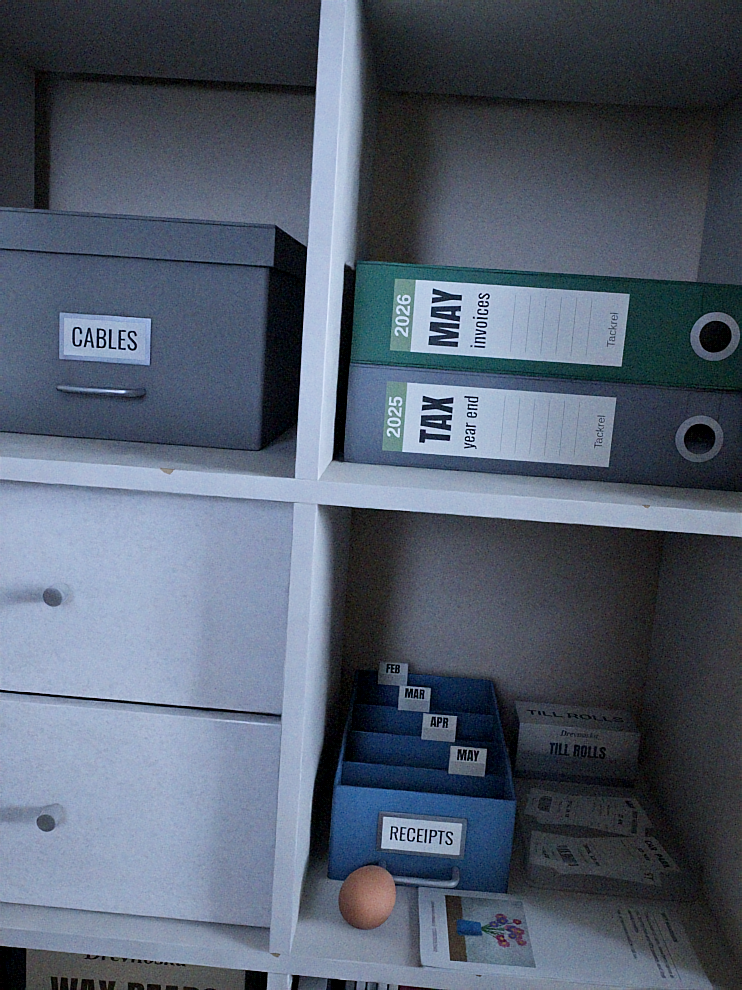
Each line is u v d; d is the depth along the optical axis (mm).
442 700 1032
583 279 682
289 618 644
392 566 1074
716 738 798
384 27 746
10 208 715
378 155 997
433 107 985
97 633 689
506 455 709
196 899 712
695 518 616
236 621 682
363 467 698
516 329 692
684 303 680
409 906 756
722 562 817
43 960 854
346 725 886
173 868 709
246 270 718
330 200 594
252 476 628
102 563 680
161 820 703
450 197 1000
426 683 1030
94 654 692
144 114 1003
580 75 843
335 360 685
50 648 693
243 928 715
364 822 773
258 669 687
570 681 1086
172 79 995
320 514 660
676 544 960
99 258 723
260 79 935
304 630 645
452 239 1008
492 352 696
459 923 734
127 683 695
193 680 692
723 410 695
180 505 669
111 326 730
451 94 982
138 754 694
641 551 1055
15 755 700
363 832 775
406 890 778
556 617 1074
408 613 1082
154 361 734
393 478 657
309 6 709
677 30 705
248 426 739
